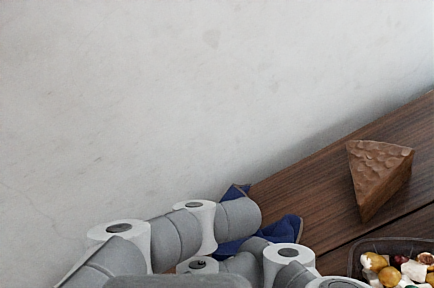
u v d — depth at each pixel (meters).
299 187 0.486
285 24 0.436
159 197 0.615
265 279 0.145
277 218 0.469
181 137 0.526
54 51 0.380
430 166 0.412
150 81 0.442
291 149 0.620
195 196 0.642
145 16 0.381
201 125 0.520
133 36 0.393
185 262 0.146
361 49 0.499
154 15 0.383
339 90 0.547
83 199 0.565
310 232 0.431
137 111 0.470
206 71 0.454
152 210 0.637
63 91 0.418
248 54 0.453
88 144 0.487
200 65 0.445
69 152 0.487
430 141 0.434
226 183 0.639
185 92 0.469
